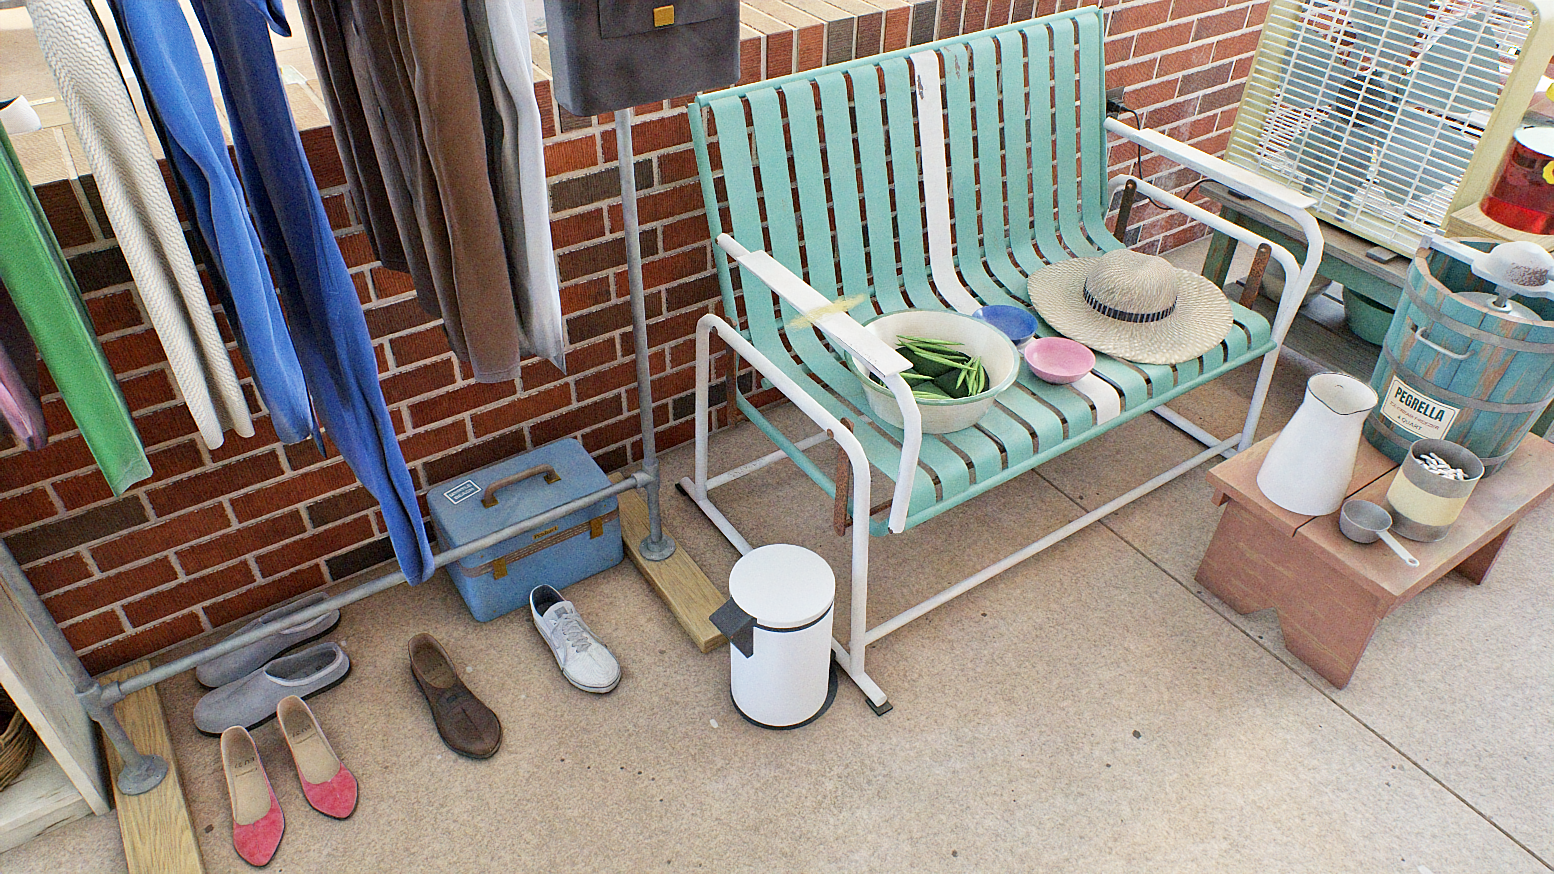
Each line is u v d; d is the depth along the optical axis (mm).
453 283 1286
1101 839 1614
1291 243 2307
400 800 1651
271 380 1147
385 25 1098
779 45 1915
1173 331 1987
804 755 1724
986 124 2051
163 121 972
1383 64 2090
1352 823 1641
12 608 1541
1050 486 2255
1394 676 1867
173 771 1644
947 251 2093
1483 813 1657
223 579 1859
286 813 1631
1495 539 1983
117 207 980
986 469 1714
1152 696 1826
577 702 1801
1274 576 1876
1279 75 2211
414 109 1155
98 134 948
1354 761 1729
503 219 1299
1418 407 1786
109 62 910
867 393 1759
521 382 1997
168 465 1688
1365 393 1695
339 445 1640
